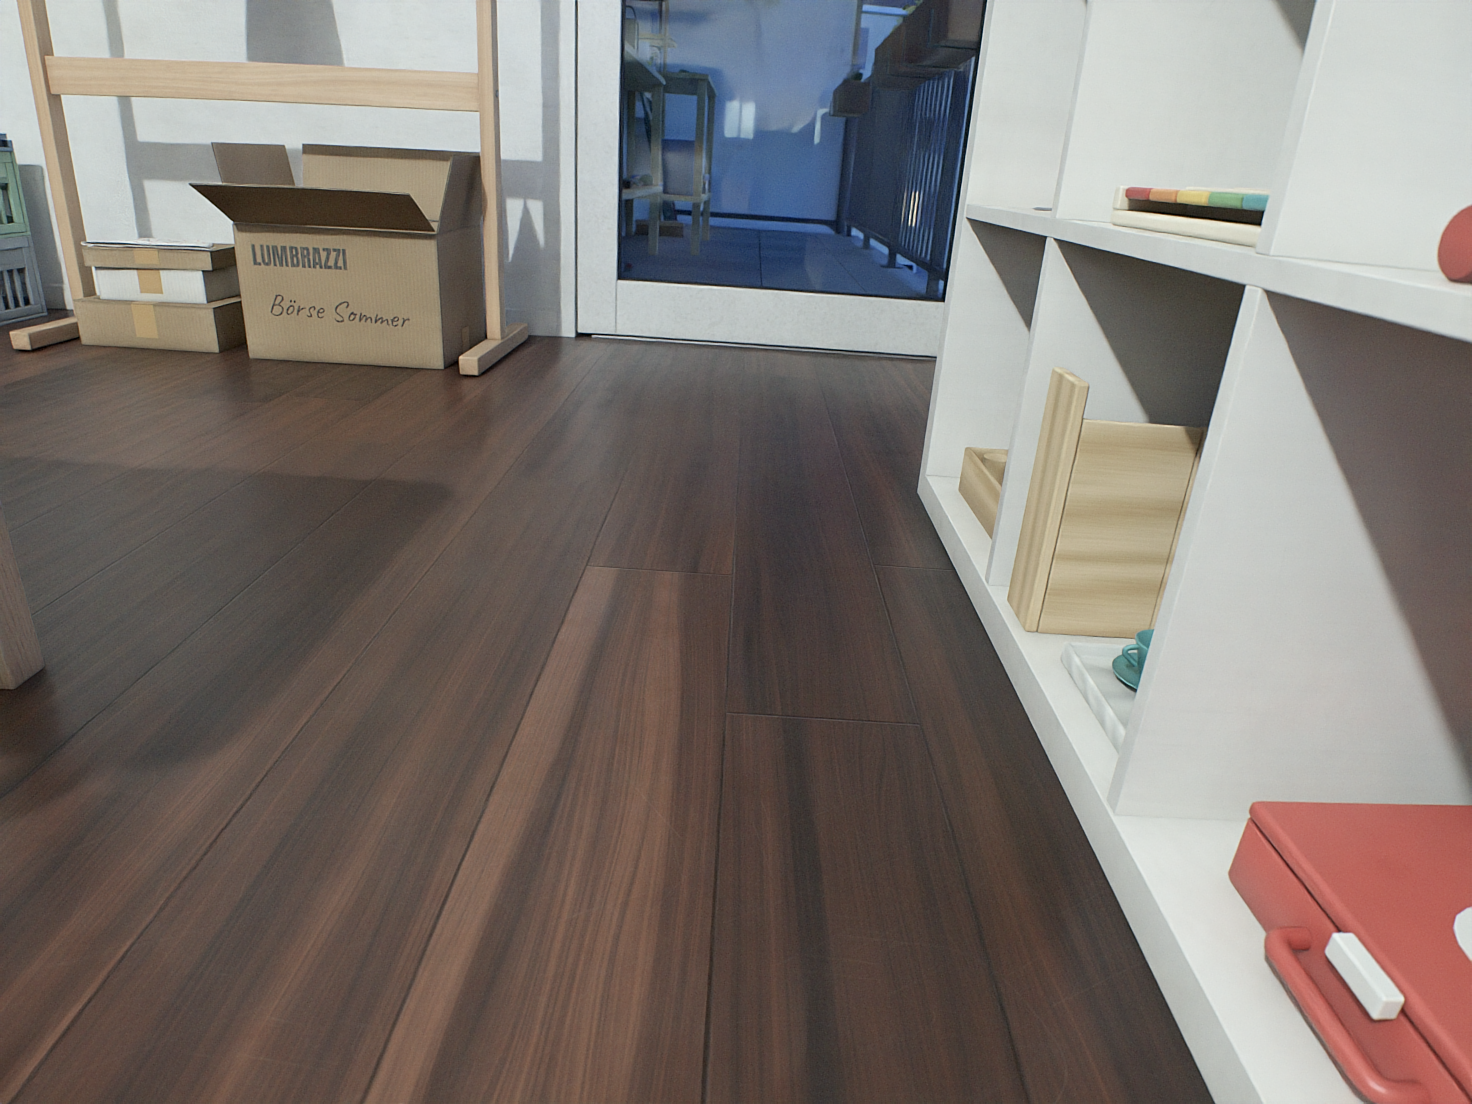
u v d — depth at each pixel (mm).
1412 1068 379
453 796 615
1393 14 399
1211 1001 447
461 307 1873
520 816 601
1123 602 800
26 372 1591
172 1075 413
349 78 1716
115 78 1717
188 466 1185
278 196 1572
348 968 478
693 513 1142
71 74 1714
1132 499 761
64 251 1837
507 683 751
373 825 582
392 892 531
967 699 774
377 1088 417
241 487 1126
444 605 871
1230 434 479
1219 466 487
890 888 561
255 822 576
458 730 685
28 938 477
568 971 488
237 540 978
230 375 1651
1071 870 585
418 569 941
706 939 515
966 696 778
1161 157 744
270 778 617
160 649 761
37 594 835
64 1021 433
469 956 492
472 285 1936
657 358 2021
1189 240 546
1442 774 565
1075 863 592
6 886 509
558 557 992
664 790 636
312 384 1624
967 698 775
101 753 628
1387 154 423
